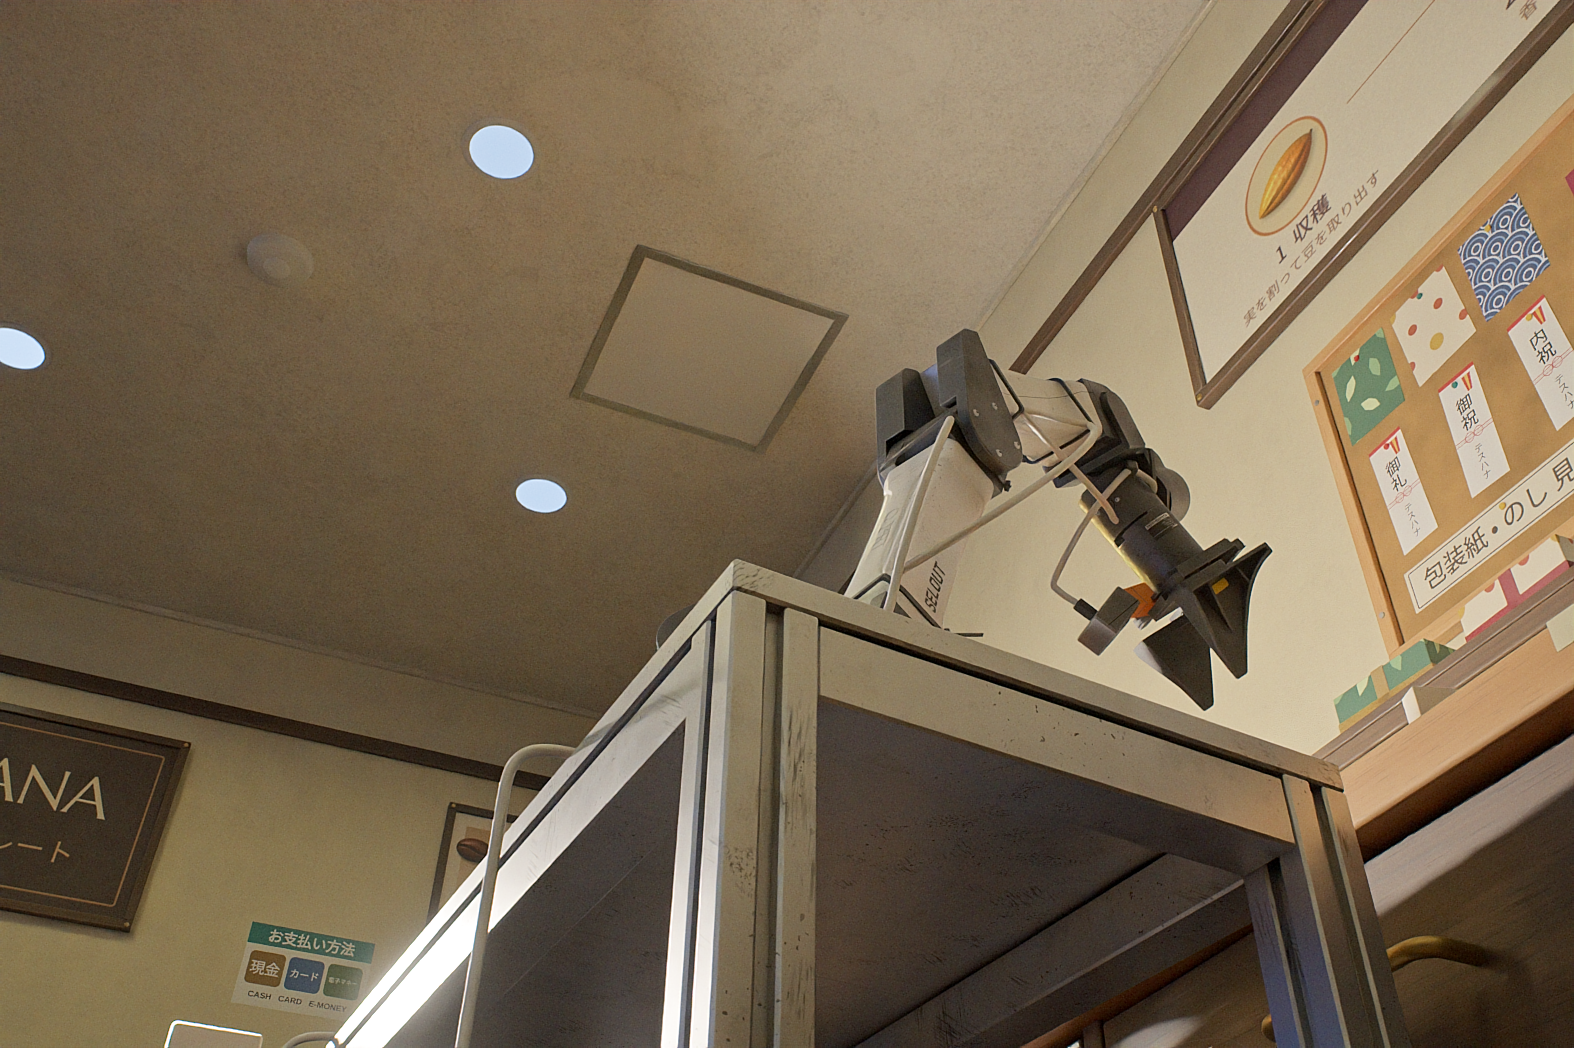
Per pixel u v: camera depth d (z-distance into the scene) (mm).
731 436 3379
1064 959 791
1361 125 1985
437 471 3496
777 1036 480
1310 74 2138
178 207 2909
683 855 539
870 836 743
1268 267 2102
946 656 622
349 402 3322
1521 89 1729
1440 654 1445
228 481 3540
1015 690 639
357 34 2606
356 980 3563
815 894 519
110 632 3854
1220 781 663
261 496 3580
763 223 2909
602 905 810
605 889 710
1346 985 622
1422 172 1836
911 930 827
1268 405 2033
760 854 526
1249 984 821
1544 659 666
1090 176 2780
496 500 3573
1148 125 2615
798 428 3356
